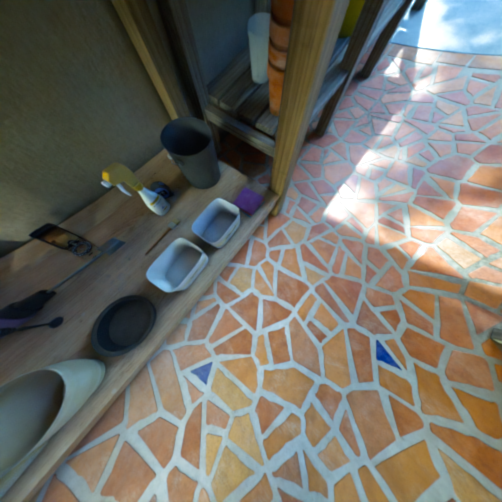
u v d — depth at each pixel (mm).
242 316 659
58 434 430
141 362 463
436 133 947
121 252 572
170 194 635
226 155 955
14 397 402
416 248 743
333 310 662
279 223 800
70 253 574
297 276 711
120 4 474
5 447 382
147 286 531
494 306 666
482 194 819
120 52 534
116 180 437
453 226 772
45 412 422
